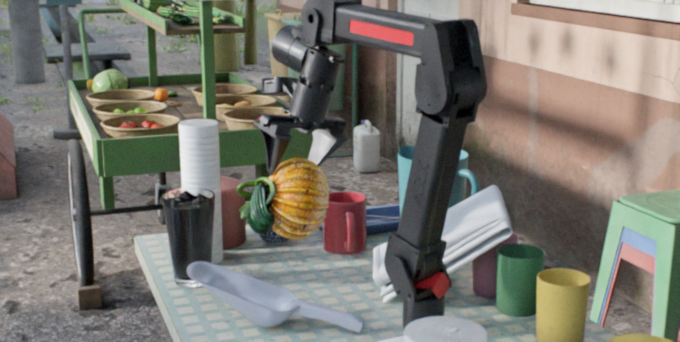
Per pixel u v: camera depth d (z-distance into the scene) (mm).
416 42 1247
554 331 1313
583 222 3637
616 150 3396
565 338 1312
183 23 3114
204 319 1418
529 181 3997
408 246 1318
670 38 3062
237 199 1726
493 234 1408
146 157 2973
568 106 3666
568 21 3610
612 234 2813
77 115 3662
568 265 3765
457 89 1215
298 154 3146
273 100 3549
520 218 4095
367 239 1790
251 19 9465
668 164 3130
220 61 9006
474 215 1469
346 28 1338
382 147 5580
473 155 4470
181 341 1344
